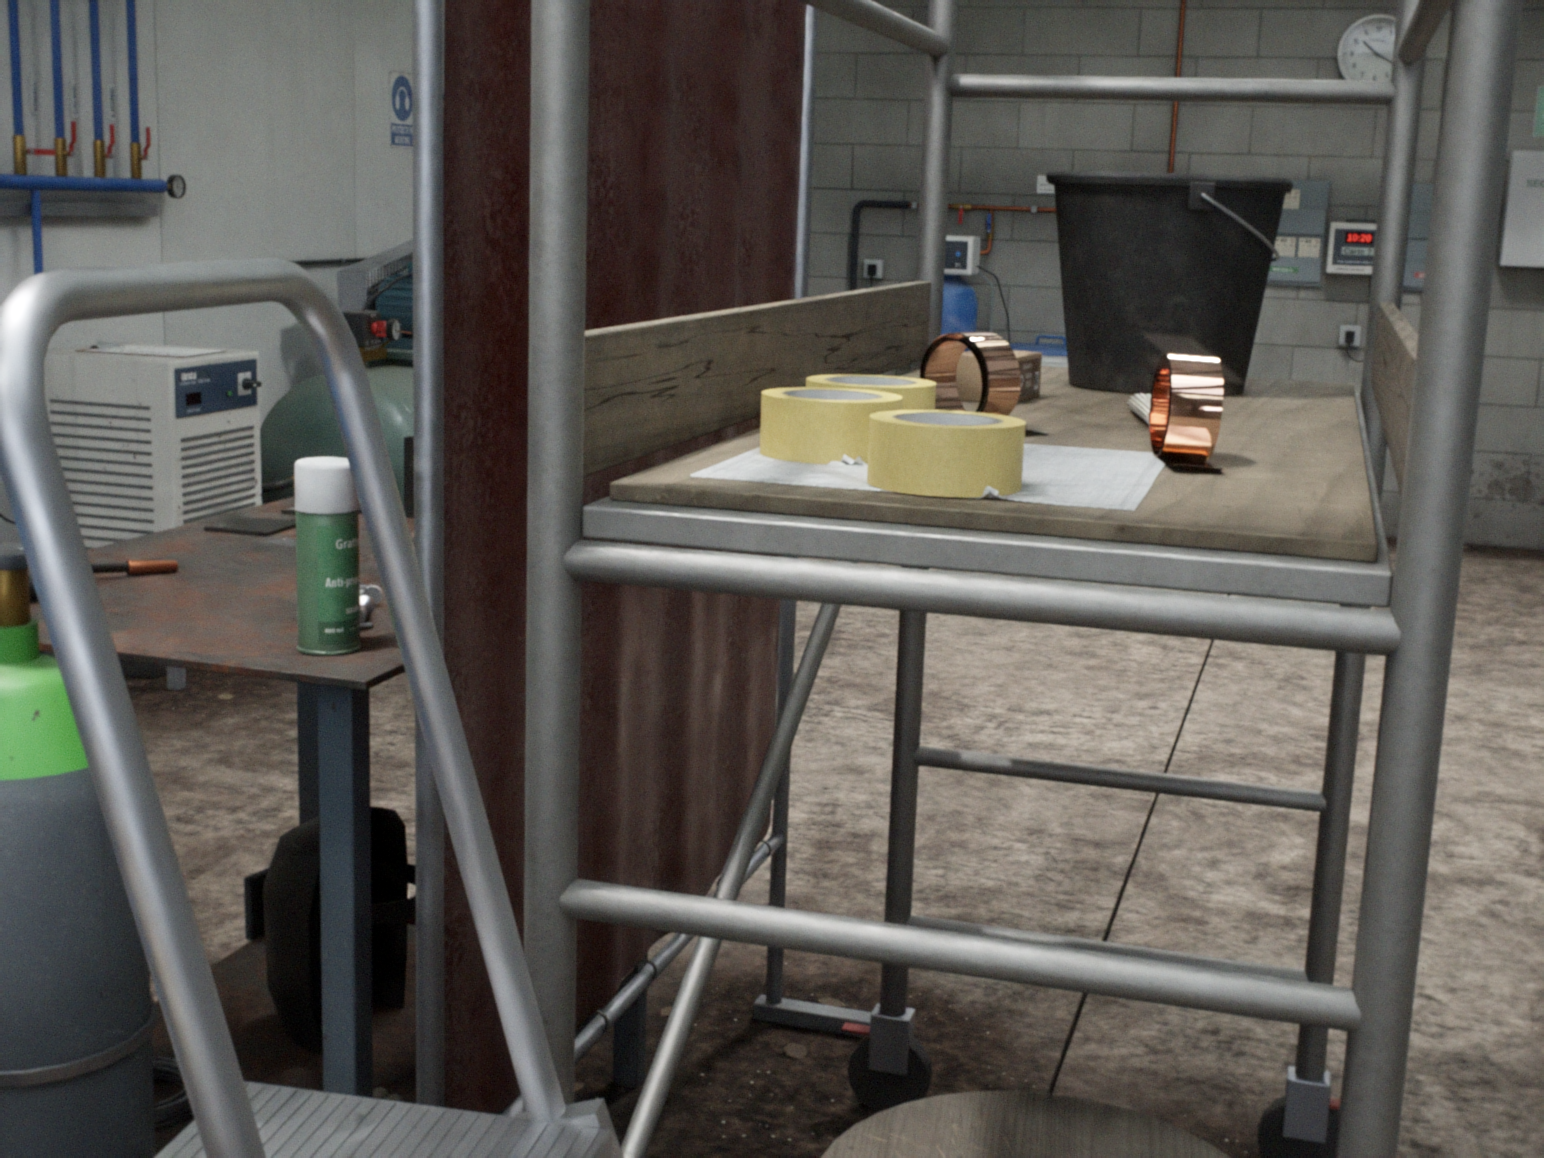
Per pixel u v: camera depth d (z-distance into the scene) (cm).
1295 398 218.6
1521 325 776.5
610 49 209.8
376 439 109.3
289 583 229.0
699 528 132.6
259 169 607.0
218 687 504.3
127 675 511.8
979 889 374.5
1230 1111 285.3
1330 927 256.3
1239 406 207.2
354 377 108.6
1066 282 221.3
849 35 837.9
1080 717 504.2
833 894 369.1
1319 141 787.1
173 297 90.4
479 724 192.9
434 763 112.0
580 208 130.2
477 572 189.6
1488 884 387.3
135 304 87.3
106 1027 158.8
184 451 491.8
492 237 186.0
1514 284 774.5
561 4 126.6
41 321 79.2
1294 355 805.6
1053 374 239.3
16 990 153.5
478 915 113.2
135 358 486.6
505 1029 114.6
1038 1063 299.1
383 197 685.2
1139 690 534.9
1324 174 788.8
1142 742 482.5
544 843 138.5
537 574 134.7
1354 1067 124.9
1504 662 584.7
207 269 94.0
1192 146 802.7
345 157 657.3
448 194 175.2
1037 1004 321.3
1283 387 232.2
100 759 78.9
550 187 129.0
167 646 196.0
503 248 187.7
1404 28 233.2
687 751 254.8
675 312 238.7
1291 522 129.4
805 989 324.1
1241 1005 126.3
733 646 274.5
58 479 78.0
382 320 619.5
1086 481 145.0
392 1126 113.4
